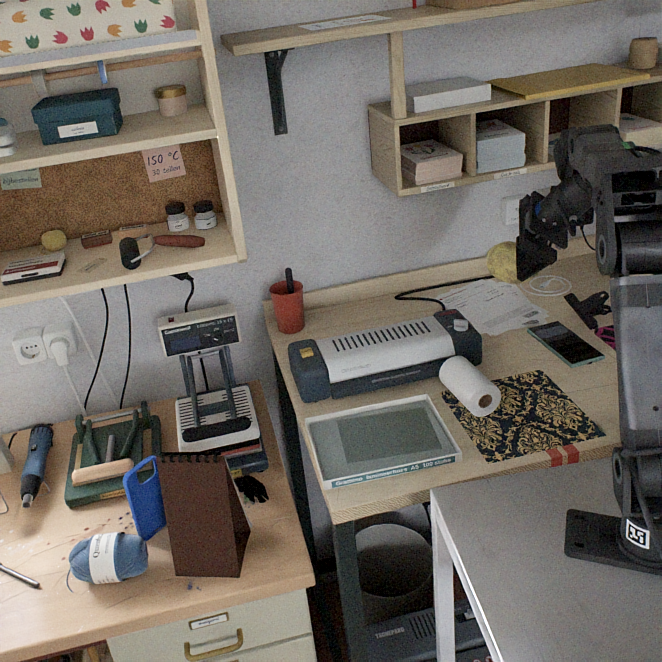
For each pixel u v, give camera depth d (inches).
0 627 43.31
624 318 32.34
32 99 51.13
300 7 52.76
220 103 44.39
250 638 46.29
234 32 52.55
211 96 44.11
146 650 44.81
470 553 34.57
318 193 59.25
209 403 55.56
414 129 58.28
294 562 45.13
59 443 59.73
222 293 61.30
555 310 57.54
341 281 63.20
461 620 56.90
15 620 43.65
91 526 50.29
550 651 29.48
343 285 62.47
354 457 43.62
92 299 59.09
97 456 53.75
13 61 41.03
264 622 45.93
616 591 31.68
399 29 46.68
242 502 50.64
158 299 60.31
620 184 33.40
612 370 49.18
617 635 29.77
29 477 52.81
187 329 57.13
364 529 71.07
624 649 29.17
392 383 50.15
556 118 60.48
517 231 64.77
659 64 57.07
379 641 56.11
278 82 52.64
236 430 49.33
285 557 45.59
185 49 51.83
